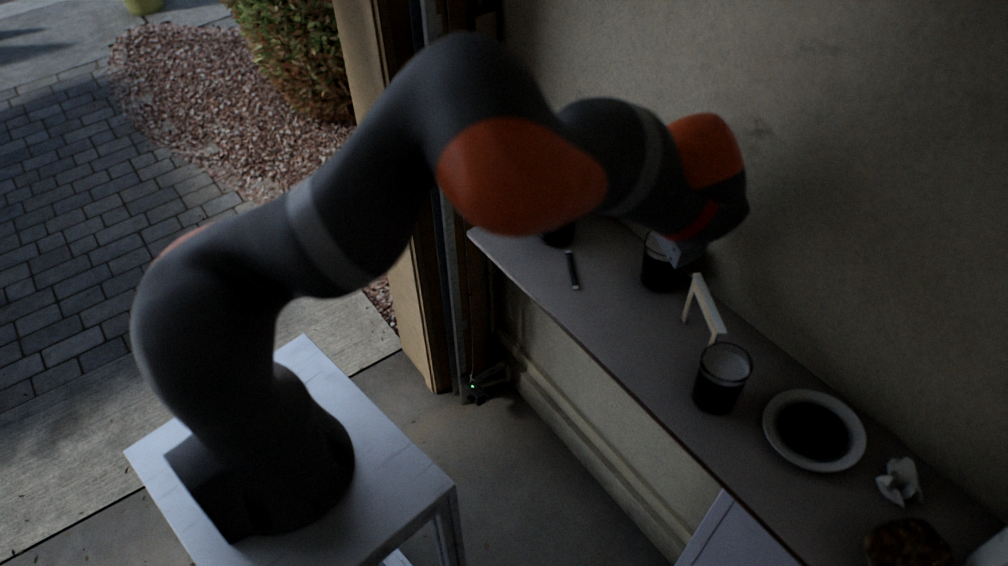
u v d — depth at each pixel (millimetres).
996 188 790
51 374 2551
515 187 632
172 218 3086
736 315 1262
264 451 939
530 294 1338
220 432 852
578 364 1937
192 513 1087
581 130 711
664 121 1198
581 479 2126
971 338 899
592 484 2112
